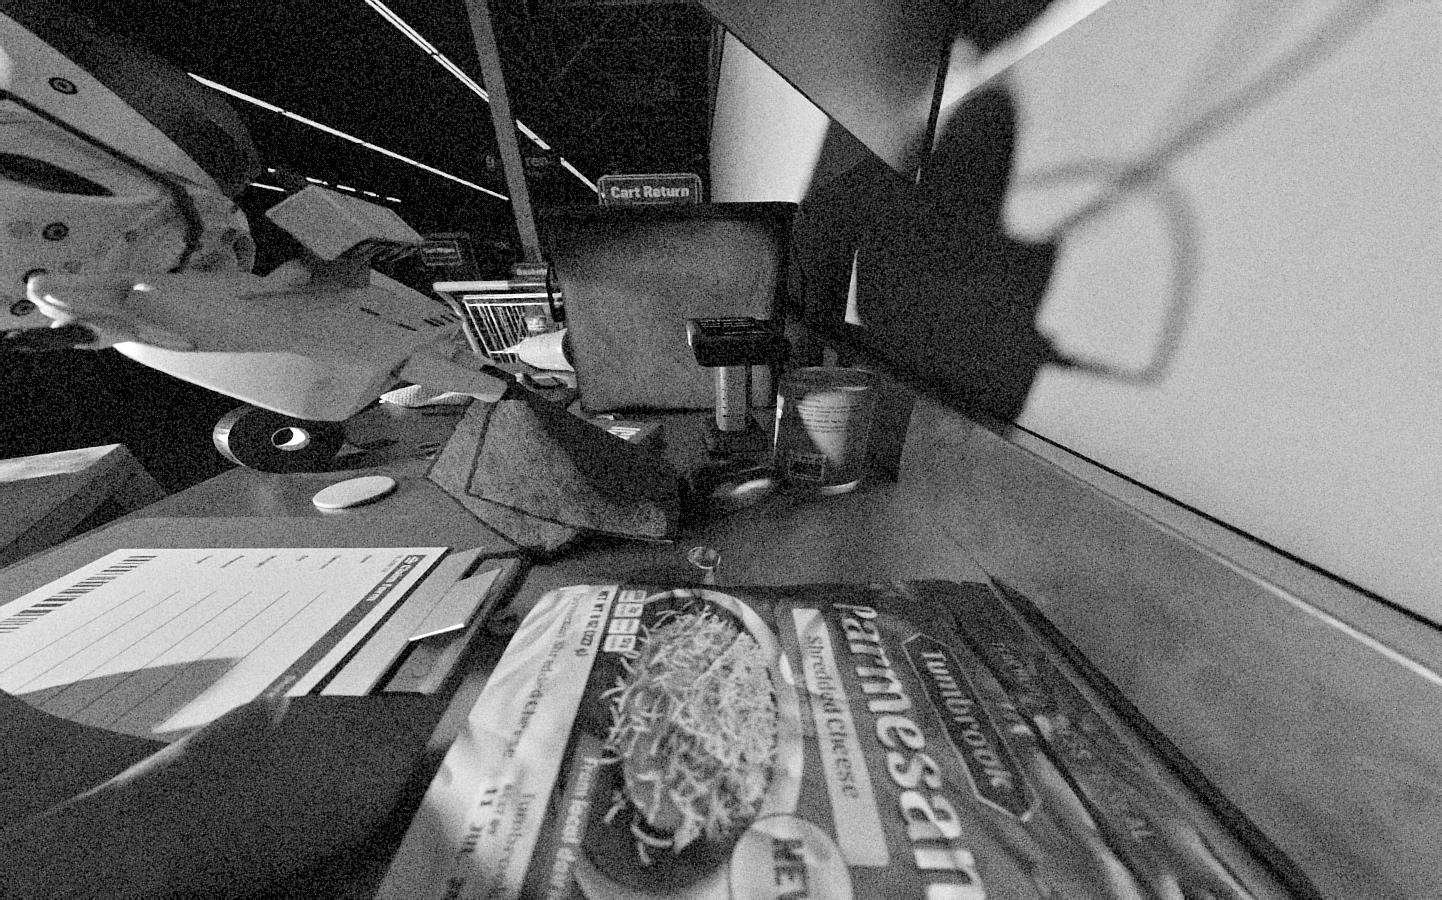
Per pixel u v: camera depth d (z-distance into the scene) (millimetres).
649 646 187
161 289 147
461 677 203
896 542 297
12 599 259
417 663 200
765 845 123
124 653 218
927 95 329
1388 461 124
